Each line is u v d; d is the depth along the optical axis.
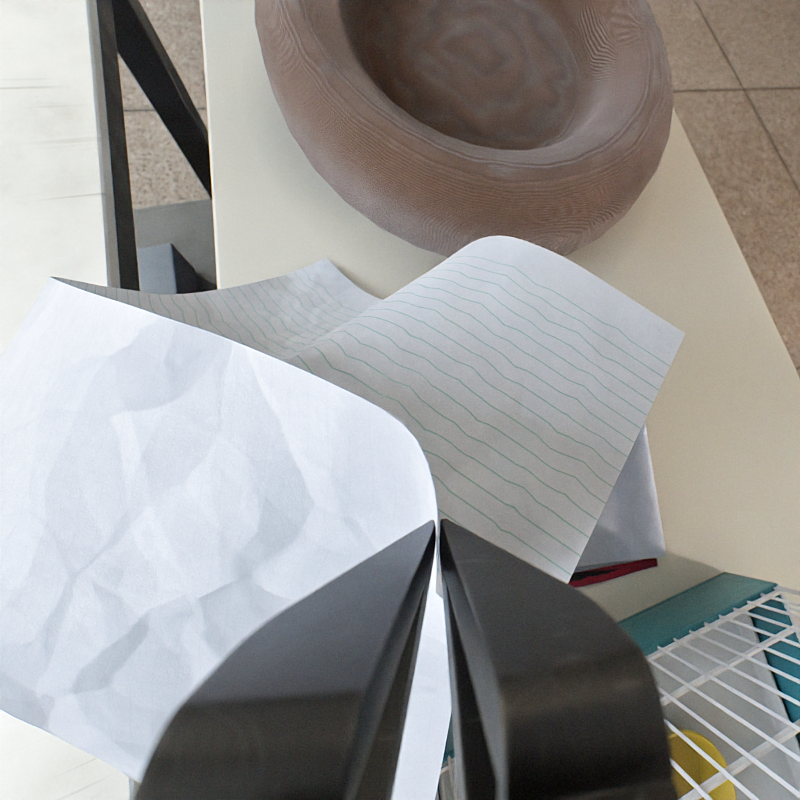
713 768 0.298
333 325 0.323
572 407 0.199
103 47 0.442
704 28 1.925
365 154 0.328
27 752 0.249
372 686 0.059
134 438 0.154
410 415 0.183
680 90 1.729
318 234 0.395
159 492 0.151
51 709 0.160
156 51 0.601
